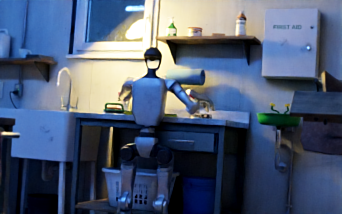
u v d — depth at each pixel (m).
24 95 4.450
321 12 3.600
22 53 4.289
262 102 3.714
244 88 3.767
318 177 3.544
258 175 3.693
